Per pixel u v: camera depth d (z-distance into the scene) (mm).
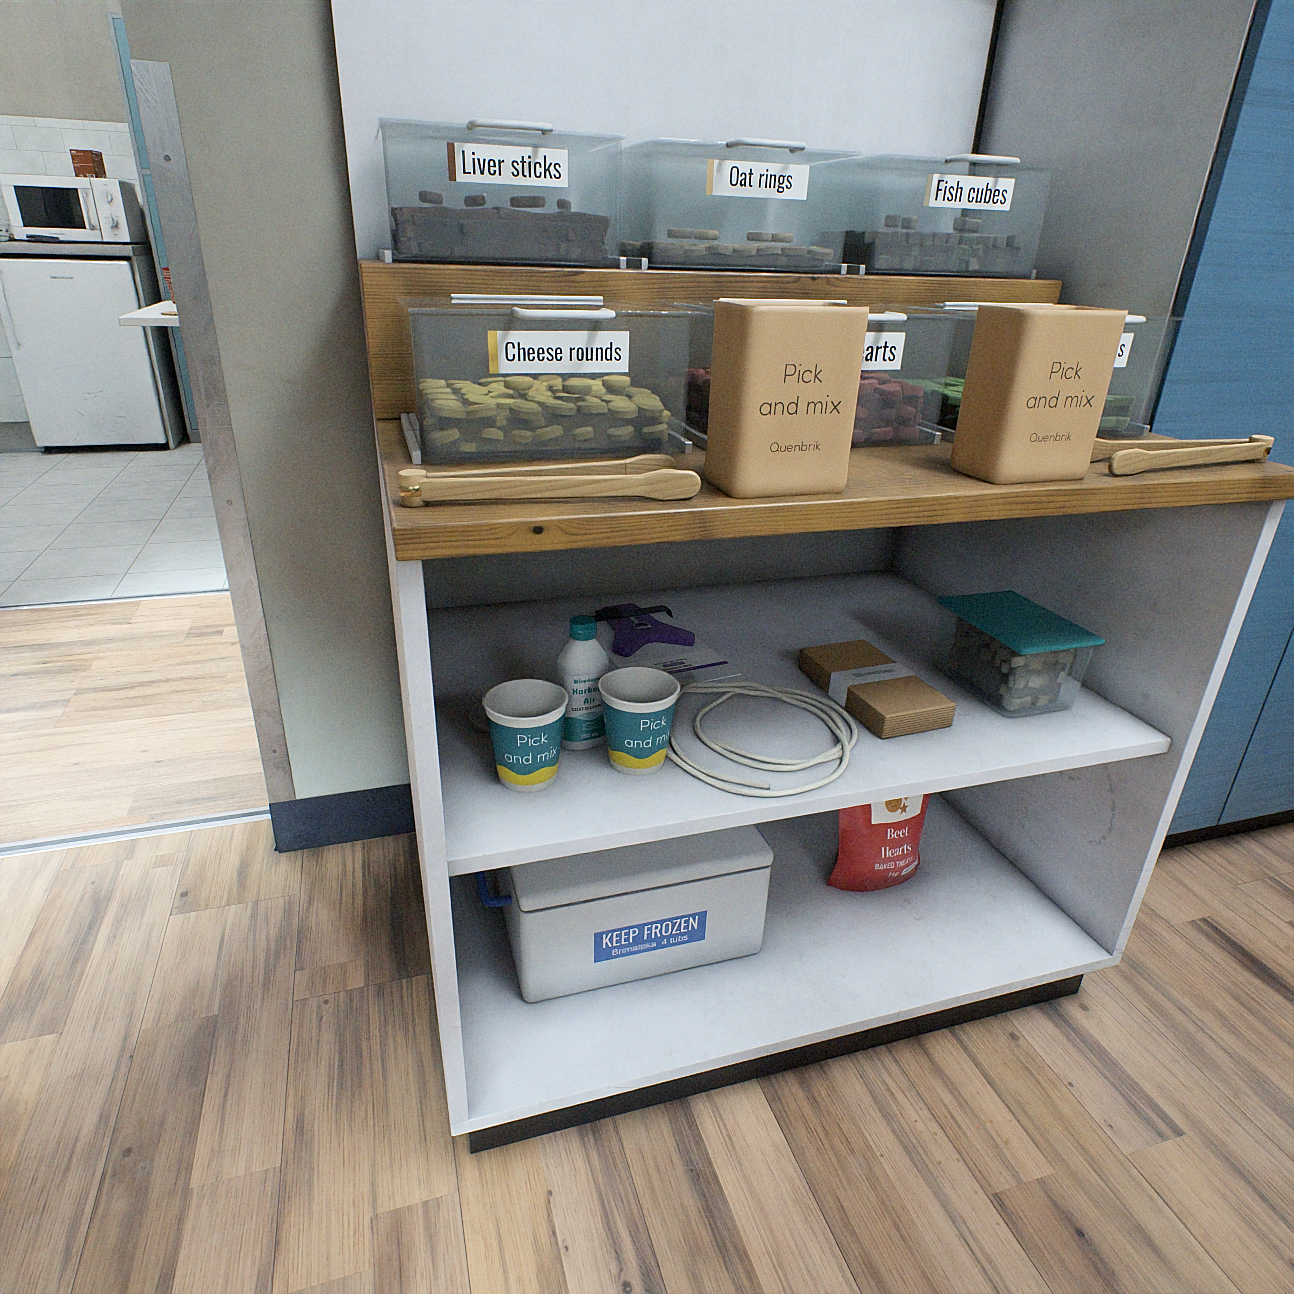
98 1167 970
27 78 3908
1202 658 999
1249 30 919
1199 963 1305
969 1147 1023
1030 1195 973
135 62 993
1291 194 997
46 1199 936
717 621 1338
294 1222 922
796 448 709
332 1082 1077
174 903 1356
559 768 948
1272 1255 922
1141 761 1096
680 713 1069
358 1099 1056
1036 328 728
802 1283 883
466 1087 965
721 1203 954
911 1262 904
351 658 1375
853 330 679
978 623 1097
